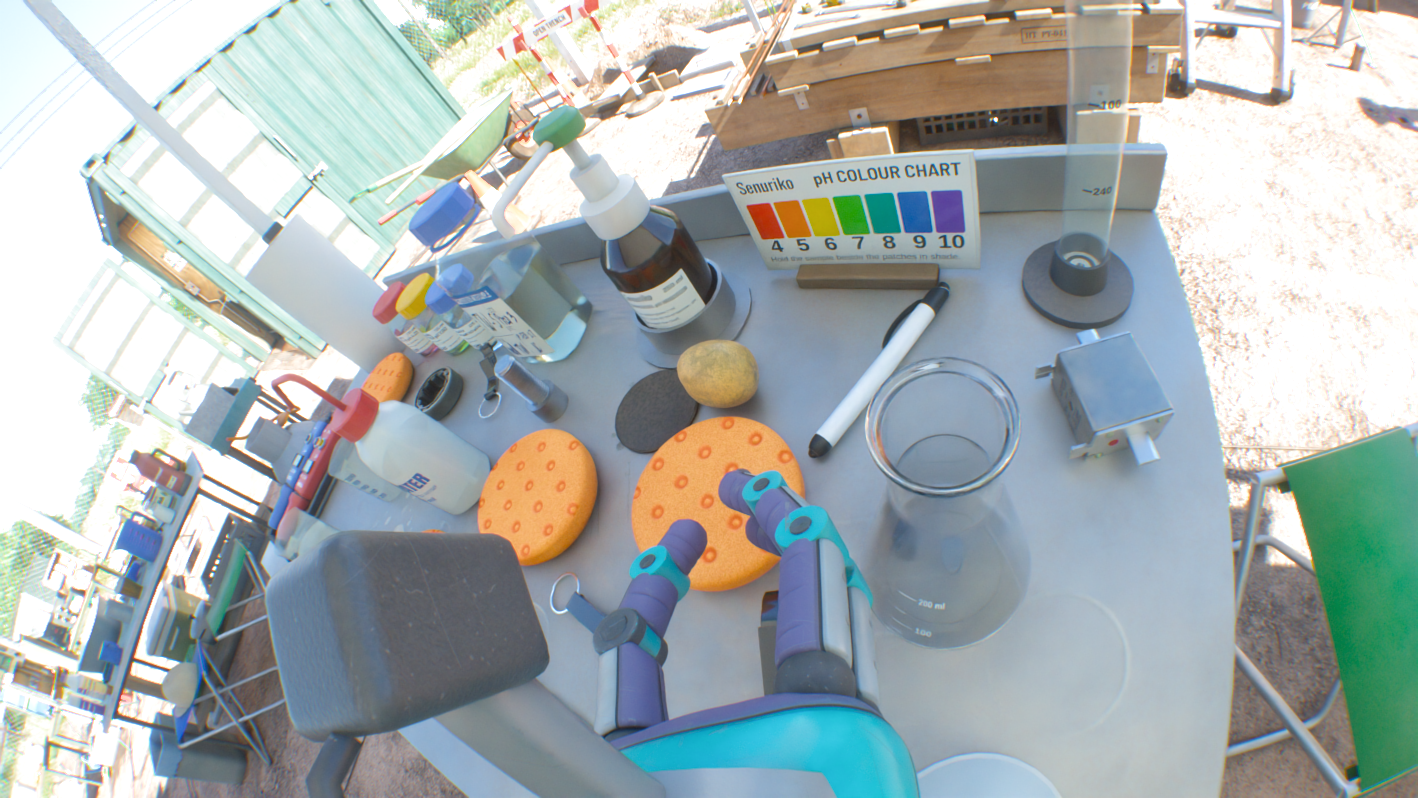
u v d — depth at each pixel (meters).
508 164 3.621
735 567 0.238
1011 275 0.279
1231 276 0.811
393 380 0.538
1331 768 0.174
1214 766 0.107
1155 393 0.177
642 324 0.380
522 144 3.229
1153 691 0.138
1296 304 0.685
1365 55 0.702
